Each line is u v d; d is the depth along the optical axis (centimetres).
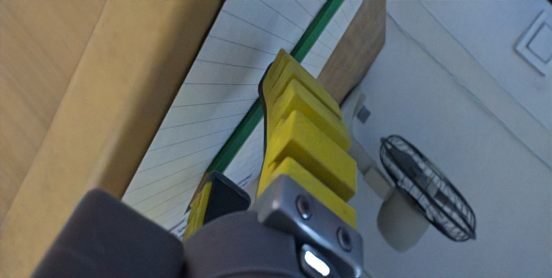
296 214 7.8
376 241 96.6
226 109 15.9
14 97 12.4
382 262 96.5
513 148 86.5
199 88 12.5
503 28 85.3
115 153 10.6
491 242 89.2
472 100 88.0
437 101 90.1
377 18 46.1
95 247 6.2
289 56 14.2
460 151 89.5
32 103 12.3
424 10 89.5
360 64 61.8
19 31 12.2
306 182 8.7
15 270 11.6
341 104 71.6
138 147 11.5
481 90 87.4
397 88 92.4
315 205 8.3
